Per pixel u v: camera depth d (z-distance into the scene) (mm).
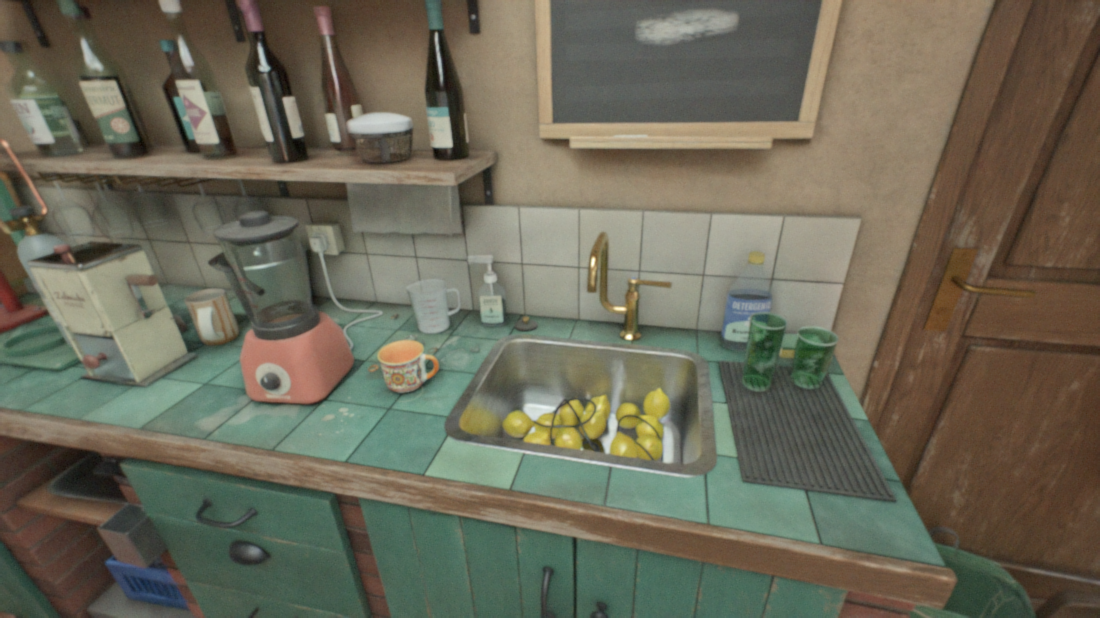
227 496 987
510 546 850
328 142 1258
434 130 1026
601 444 1147
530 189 1187
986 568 1209
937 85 917
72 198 1526
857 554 675
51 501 1328
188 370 1139
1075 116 924
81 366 1170
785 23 914
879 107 952
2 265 1505
